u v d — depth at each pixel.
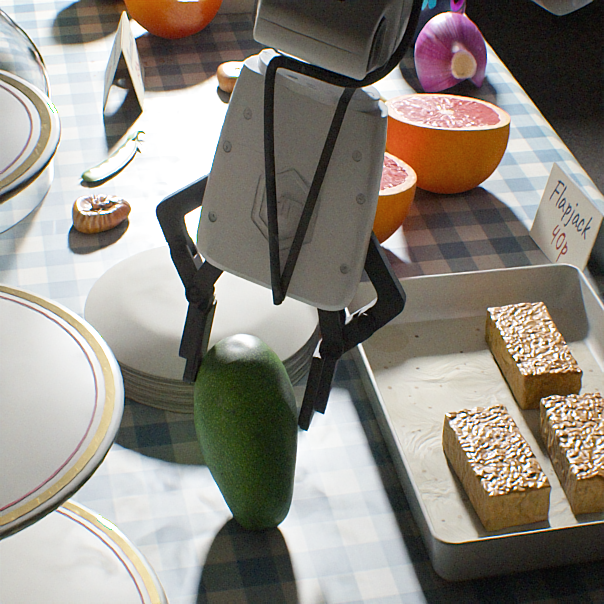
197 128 1.387
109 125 1.387
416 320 1.122
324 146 0.875
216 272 0.925
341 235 0.893
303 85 0.867
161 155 1.341
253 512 0.914
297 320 1.072
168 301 1.071
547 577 0.904
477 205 1.283
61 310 0.829
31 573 0.862
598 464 0.948
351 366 1.082
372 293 1.115
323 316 0.920
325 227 0.893
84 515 0.906
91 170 1.300
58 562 0.871
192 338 0.935
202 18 1.519
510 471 0.941
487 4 3.986
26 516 0.687
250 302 1.074
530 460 0.950
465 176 1.255
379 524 0.941
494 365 1.078
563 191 1.207
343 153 0.883
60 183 1.293
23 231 1.225
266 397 0.918
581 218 1.178
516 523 0.933
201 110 1.418
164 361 1.028
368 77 0.869
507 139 1.267
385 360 1.079
